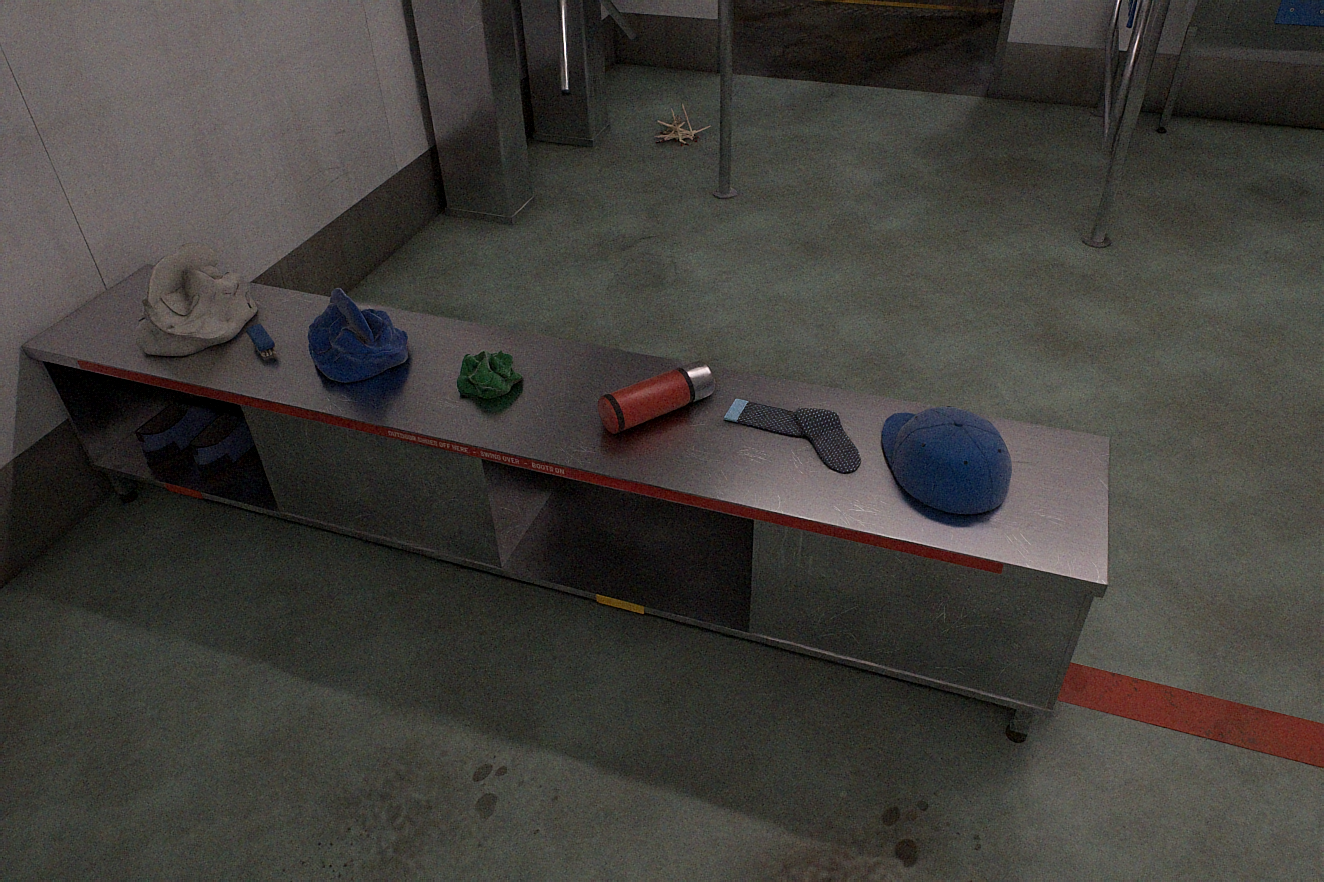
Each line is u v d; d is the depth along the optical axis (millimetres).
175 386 1969
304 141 2781
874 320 2893
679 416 1819
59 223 2104
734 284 3078
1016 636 1615
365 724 1841
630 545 2026
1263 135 3876
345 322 1932
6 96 1941
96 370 2029
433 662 1951
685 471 1697
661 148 3934
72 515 2277
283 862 1634
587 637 1990
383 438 1868
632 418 1753
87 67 2096
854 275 3102
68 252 2138
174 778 1763
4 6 1903
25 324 2075
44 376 2141
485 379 1856
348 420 1846
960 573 1574
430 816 1691
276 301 2186
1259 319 2842
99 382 2250
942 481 1573
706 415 1819
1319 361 2671
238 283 2073
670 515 2093
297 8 2654
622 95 4416
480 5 2990
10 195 1988
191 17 2328
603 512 2106
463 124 3264
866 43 4898
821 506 1619
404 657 1962
